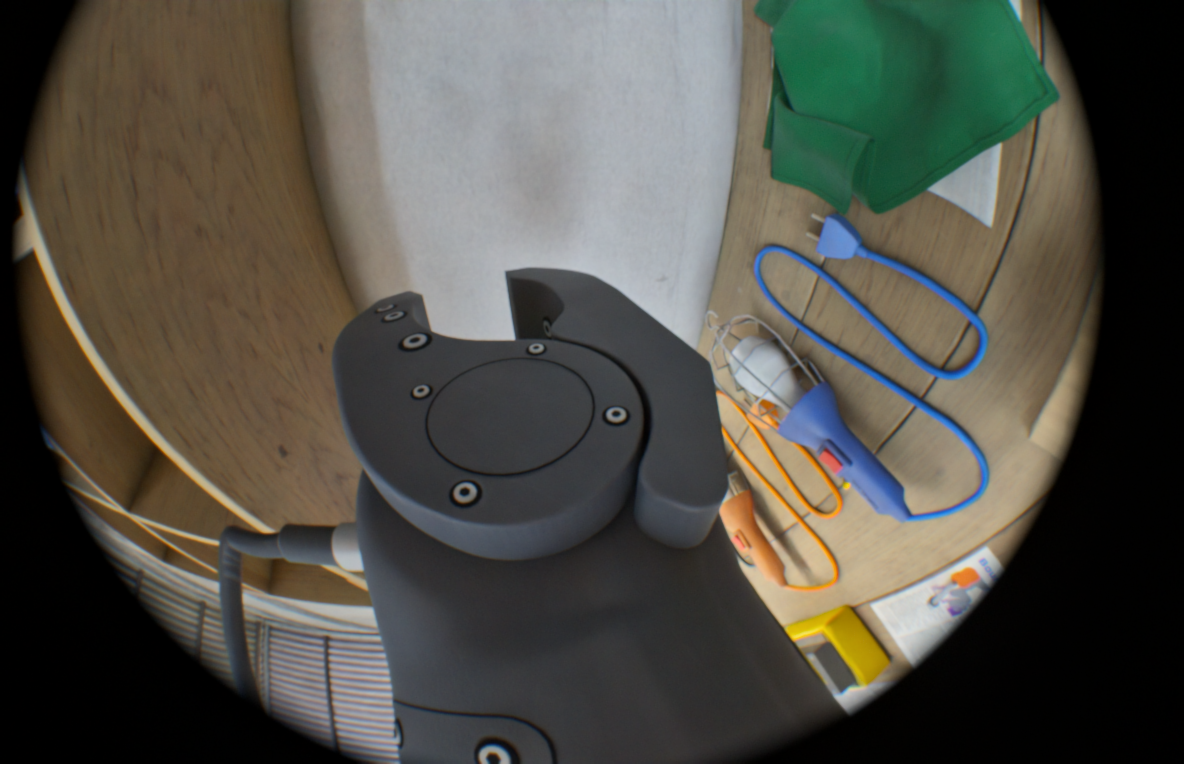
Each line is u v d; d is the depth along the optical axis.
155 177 0.072
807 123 0.218
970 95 0.084
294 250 0.201
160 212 0.076
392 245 0.294
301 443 0.153
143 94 0.058
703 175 0.356
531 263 0.345
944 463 0.116
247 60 0.132
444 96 0.251
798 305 0.292
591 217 0.341
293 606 1.056
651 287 0.407
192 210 0.098
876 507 0.141
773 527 0.306
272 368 0.148
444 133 0.265
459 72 0.246
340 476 0.184
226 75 0.115
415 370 0.059
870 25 0.149
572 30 0.253
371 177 0.262
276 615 1.403
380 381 0.055
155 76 0.062
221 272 0.118
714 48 0.291
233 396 0.107
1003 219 0.088
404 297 0.113
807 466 0.269
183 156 0.090
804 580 0.228
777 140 0.262
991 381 0.092
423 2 0.210
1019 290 0.077
